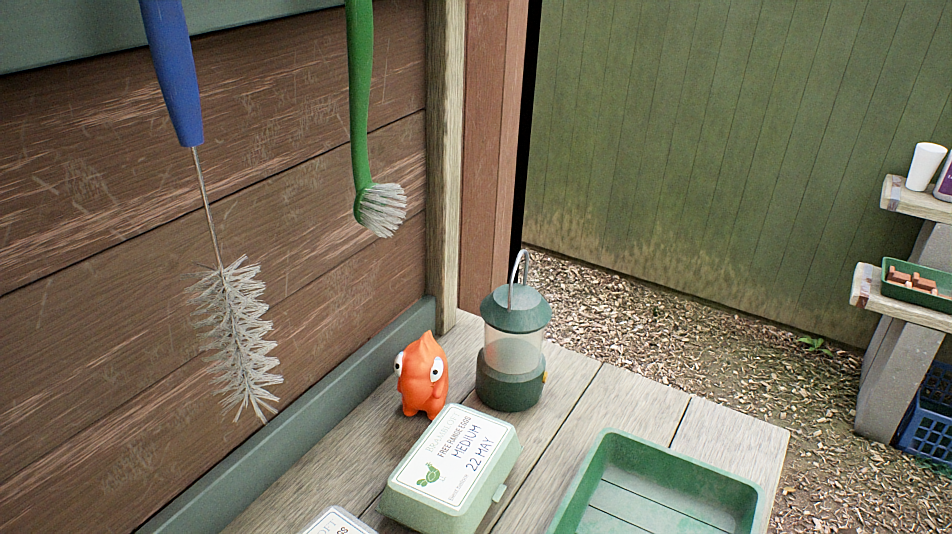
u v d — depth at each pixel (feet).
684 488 2.492
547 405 2.880
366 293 2.715
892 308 6.033
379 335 2.870
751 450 2.712
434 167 2.806
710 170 7.876
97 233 1.597
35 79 1.372
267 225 2.092
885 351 6.569
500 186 4.558
